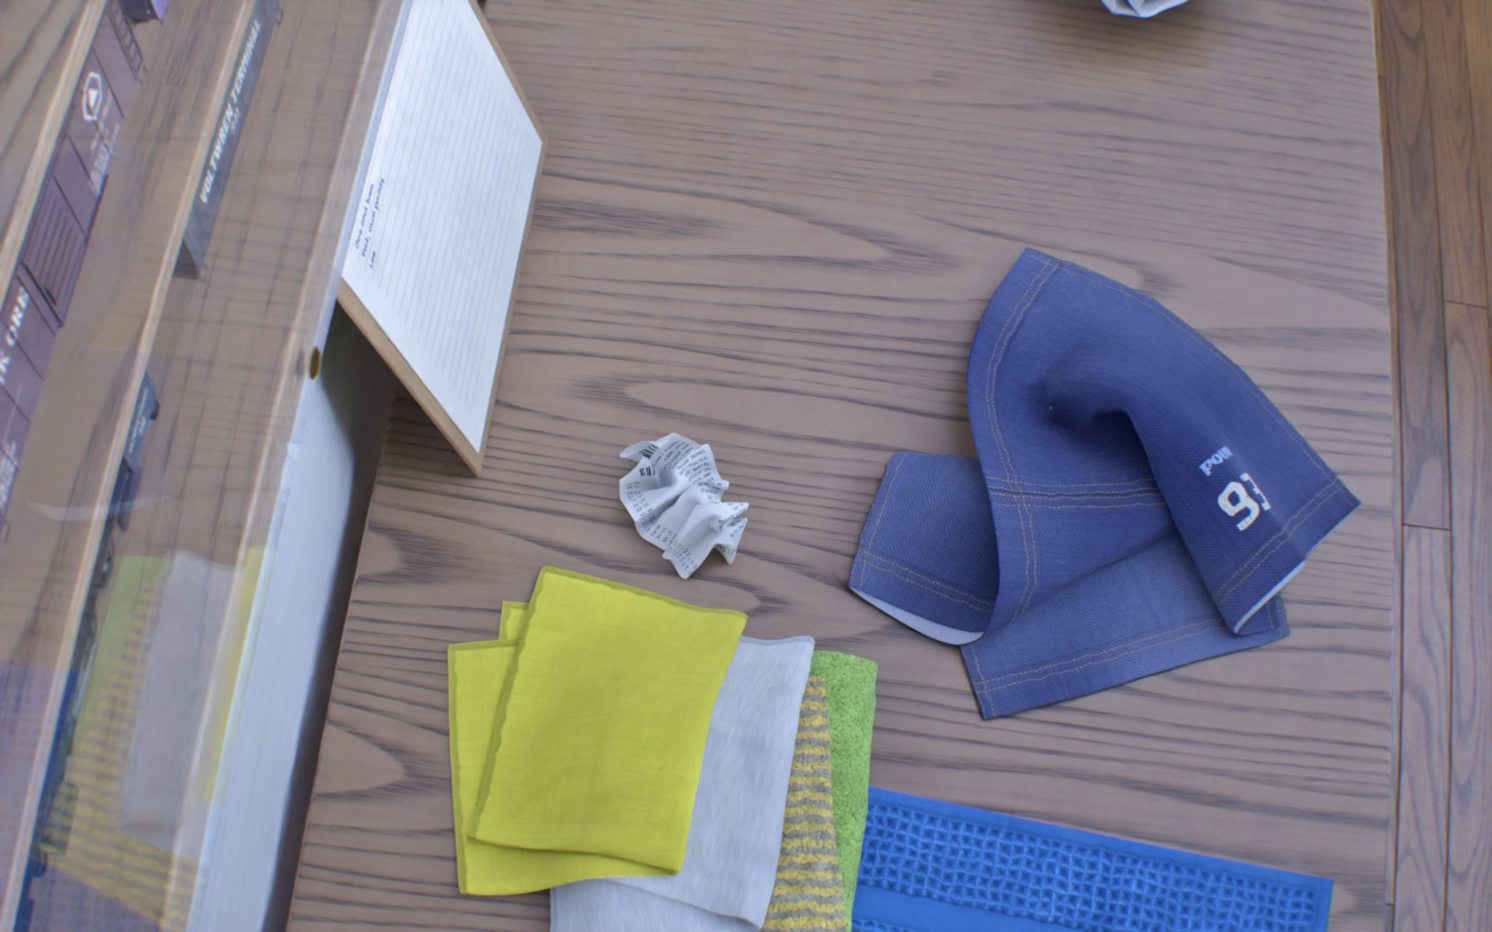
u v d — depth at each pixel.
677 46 1.194
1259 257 1.146
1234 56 1.206
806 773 0.972
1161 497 1.060
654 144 1.164
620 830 0.954
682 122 1.171
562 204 1.146
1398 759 1.798
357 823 0.993
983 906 0.982
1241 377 1.107
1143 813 1.006
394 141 0.935
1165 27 1.213
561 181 1.152
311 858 0.985
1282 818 1.006
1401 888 1.746
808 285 1.128
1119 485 1.057
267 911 0.988
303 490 0.971
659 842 0.946
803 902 0.942
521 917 0.976
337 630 1.092
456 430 1.035
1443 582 1.874
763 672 1.007
